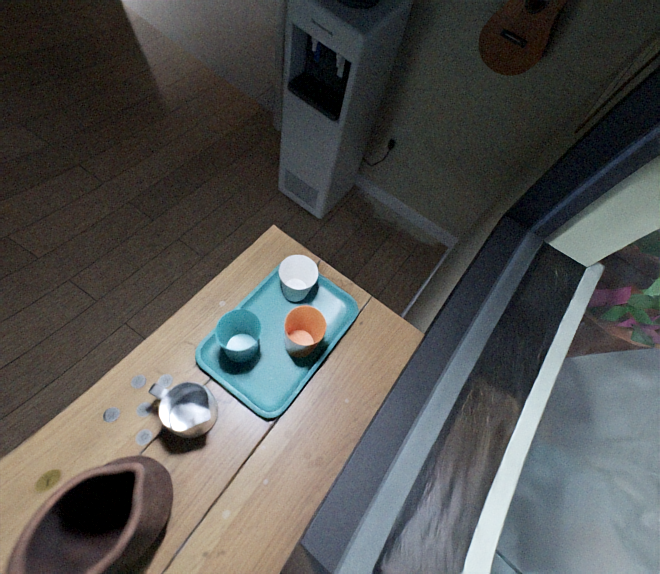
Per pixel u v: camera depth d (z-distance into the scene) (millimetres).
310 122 1576
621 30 1191
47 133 2002
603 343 1507
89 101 2142
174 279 1767
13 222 1764
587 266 1037
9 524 605
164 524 572
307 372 743
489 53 1271
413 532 689
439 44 1449
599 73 1261
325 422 724
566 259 1039
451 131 1653
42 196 1843
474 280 903
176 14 2584
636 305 1311
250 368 741
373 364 791
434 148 1759
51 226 1784
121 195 1918
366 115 1632
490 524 718
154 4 2577
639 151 761
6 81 2091
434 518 705
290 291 757
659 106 710
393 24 1316
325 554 616
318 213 2005
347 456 705
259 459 678
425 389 761
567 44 1255
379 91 1588
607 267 1640
